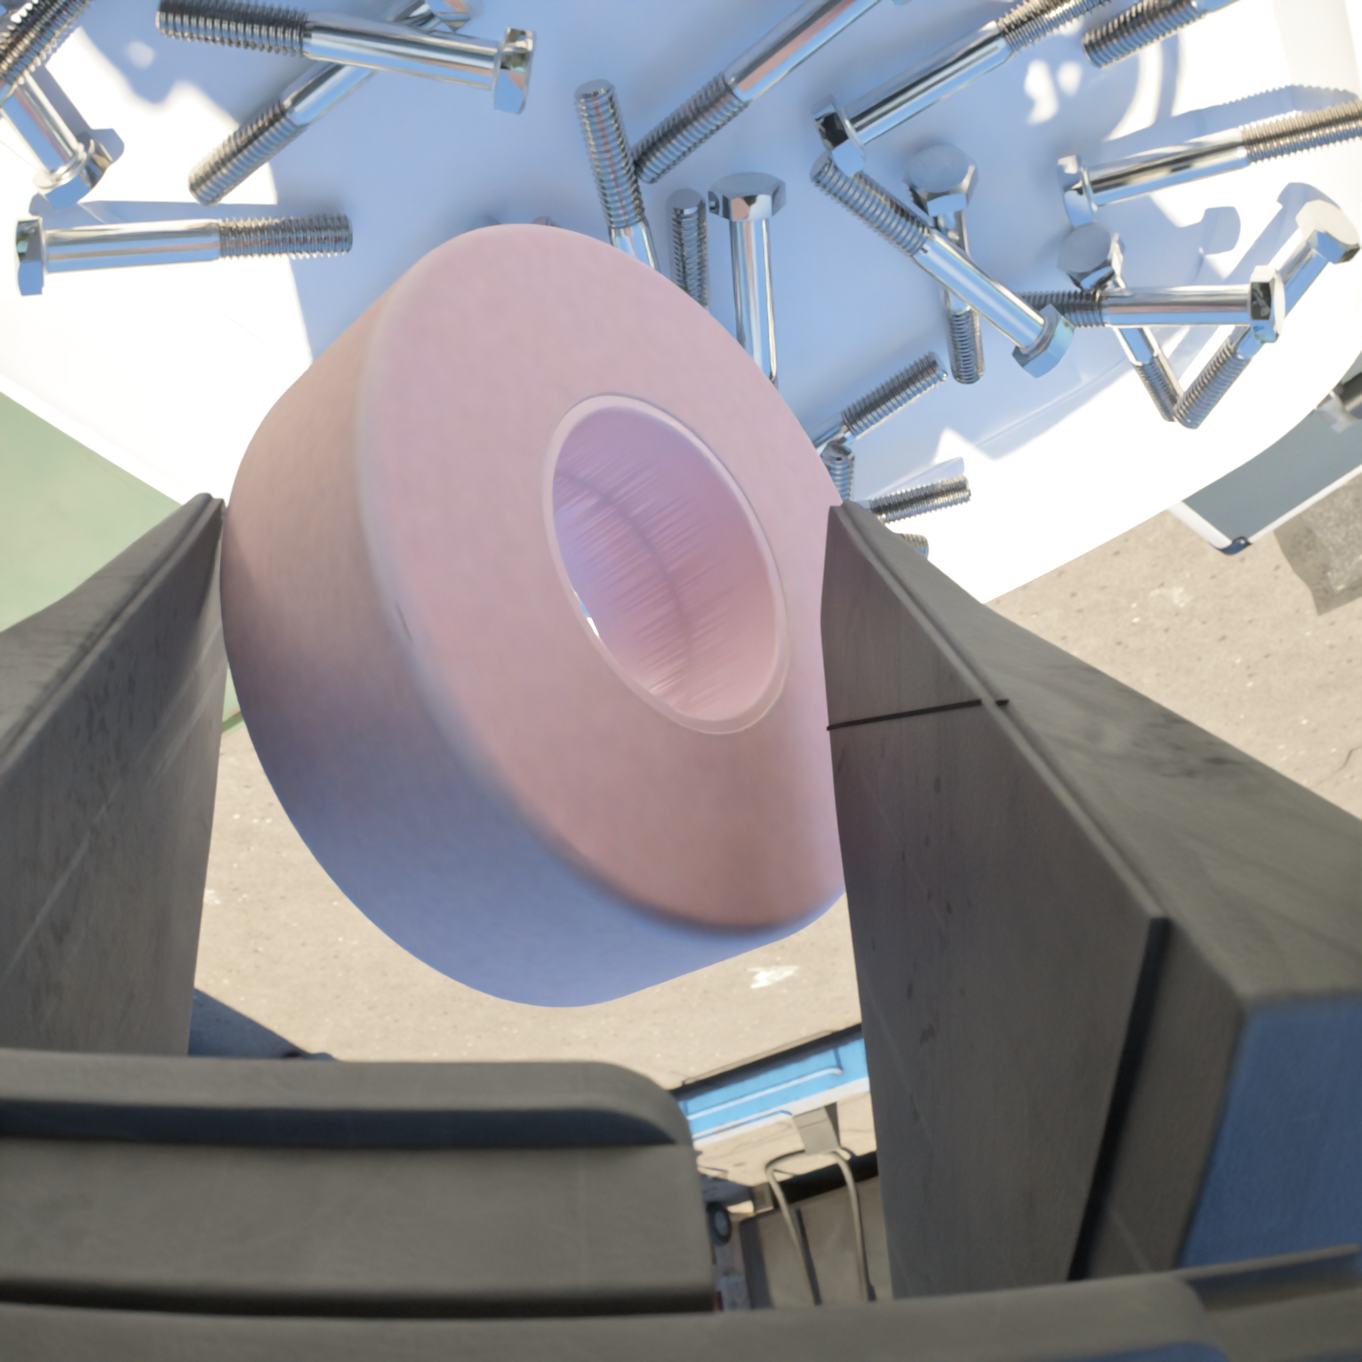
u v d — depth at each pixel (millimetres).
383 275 205
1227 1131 65
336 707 111
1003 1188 89
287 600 114
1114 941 74
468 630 109
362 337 117
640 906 113
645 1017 3110
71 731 88
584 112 180
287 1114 53
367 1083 55
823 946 2920
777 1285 4588
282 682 115
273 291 203
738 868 123
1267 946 67
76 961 89
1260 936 68
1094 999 77
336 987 2699
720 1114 3487
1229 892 71
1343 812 80
